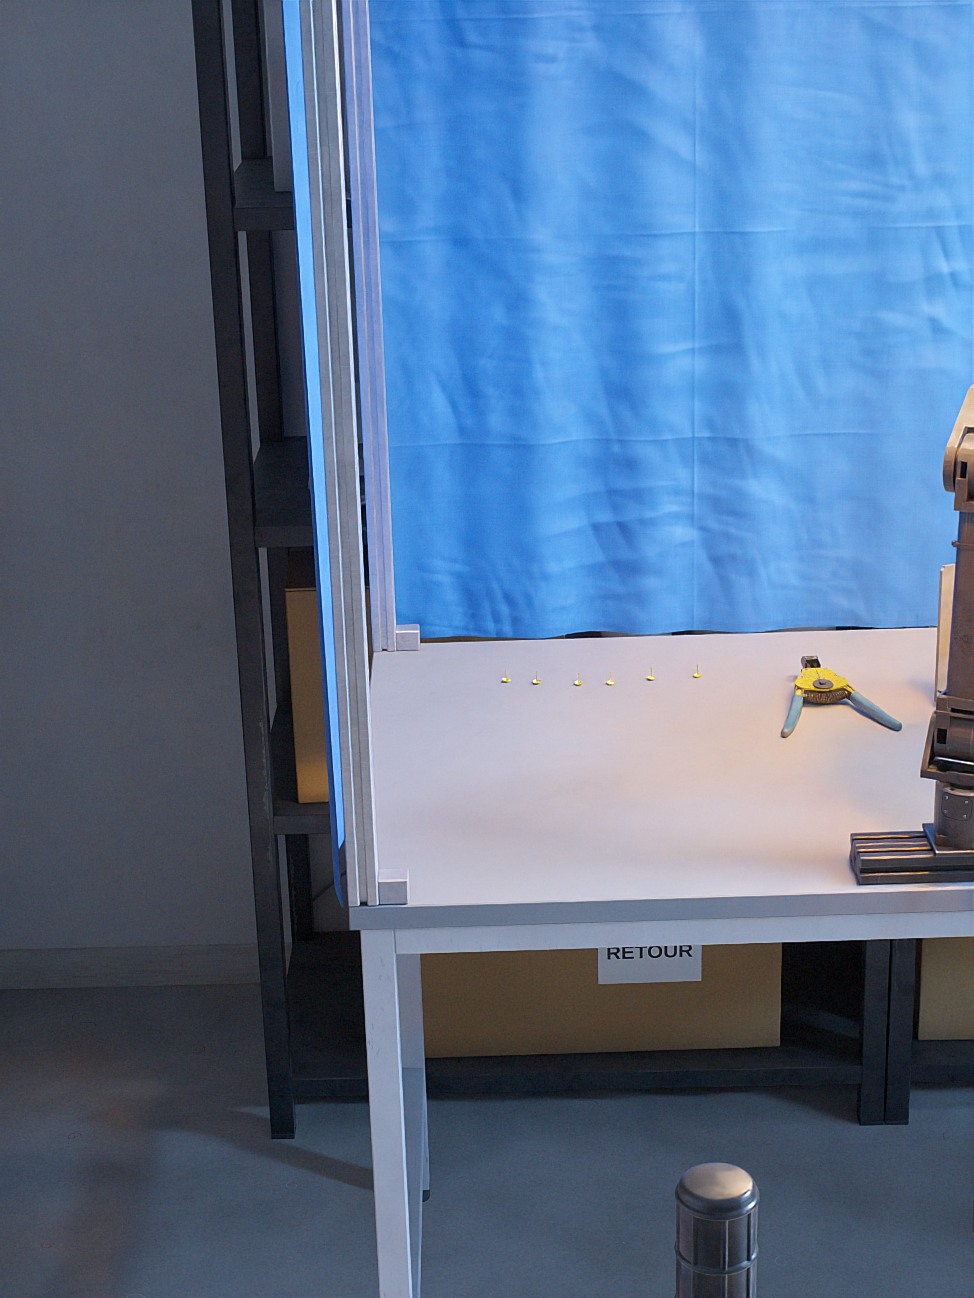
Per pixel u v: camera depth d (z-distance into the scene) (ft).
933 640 9.458
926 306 9.153
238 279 9.503
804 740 8.486
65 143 10.875
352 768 7.132
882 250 9.083
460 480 9.434
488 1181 10.547
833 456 9.398
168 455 11.410
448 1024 10.902
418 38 8.802
